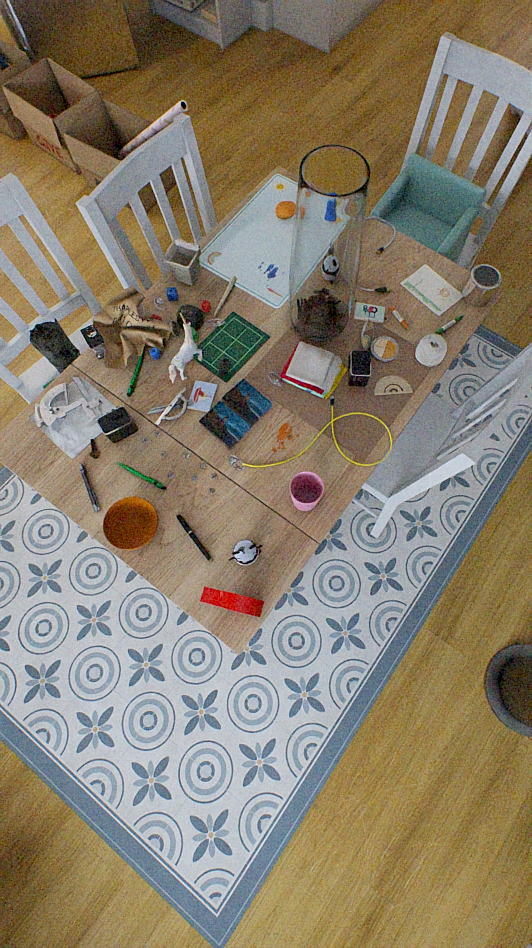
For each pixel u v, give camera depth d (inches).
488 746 59.25
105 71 99.84
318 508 38.79
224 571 37.02
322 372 42.17
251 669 61.87
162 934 52.76
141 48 103.24
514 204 89.33
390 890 54.30
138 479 39.46
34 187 89.47
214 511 38.62
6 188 41.54
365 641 63.16
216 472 39.74
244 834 55.88
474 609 64.74
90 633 63.13
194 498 38.96
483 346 78.72
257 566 37.18
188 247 44.31
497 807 57.10
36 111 81.64
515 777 58.17
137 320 40.83
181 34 104.97
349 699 60.81
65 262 49.96
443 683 61.61
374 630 63.64
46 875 54.42
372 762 58.54
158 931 52.84
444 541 67.76
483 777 58.13
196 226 54.14
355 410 41.68
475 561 66.91
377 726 59.86
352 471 39.90
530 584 65.93
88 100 82.95
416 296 45.89
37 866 54.69
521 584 65.92
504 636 63.61
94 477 39.48
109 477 39.49
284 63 102.09
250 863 54.95
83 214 41.68
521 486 70.70
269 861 55.04
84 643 62.71
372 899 54.00
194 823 56.19
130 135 86.11
